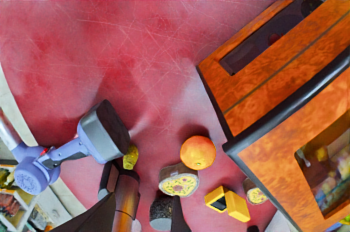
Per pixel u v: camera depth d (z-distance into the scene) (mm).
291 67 116
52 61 273
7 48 258
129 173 371
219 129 331
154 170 382
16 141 308
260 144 104
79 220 91
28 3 225
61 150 294
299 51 119
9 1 219
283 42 143
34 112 321
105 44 263
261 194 372
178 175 344
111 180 332
